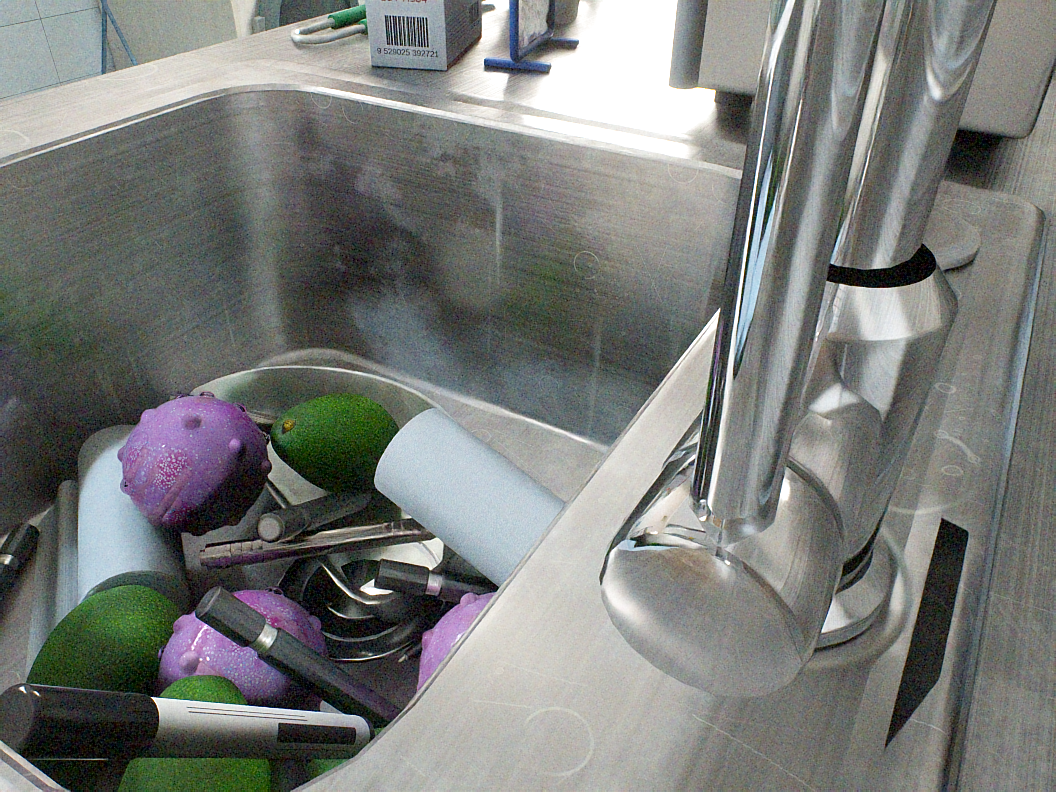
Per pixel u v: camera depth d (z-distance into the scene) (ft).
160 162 1.633
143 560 1.299
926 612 0.622
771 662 0.396
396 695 1.287
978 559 0.672
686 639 0.419
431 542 1.544
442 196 1.693
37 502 1.586
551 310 1.687
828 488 0.430
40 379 1.530
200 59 1.928
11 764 0.526
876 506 0.557
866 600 0.605
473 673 0.581
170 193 1.670
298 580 1.467
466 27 1.969
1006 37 1.338
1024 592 0.655
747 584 0.378
